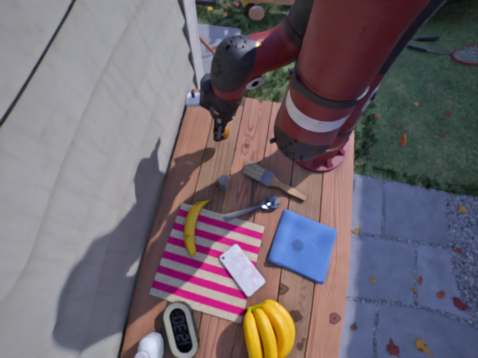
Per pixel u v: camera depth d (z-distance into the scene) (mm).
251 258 747
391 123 1915
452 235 1631
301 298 717
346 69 283
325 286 728
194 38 872
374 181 1751
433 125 1925
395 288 1516
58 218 375
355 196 1714
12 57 254
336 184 831
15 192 283
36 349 367
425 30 2277
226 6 2297
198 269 735
